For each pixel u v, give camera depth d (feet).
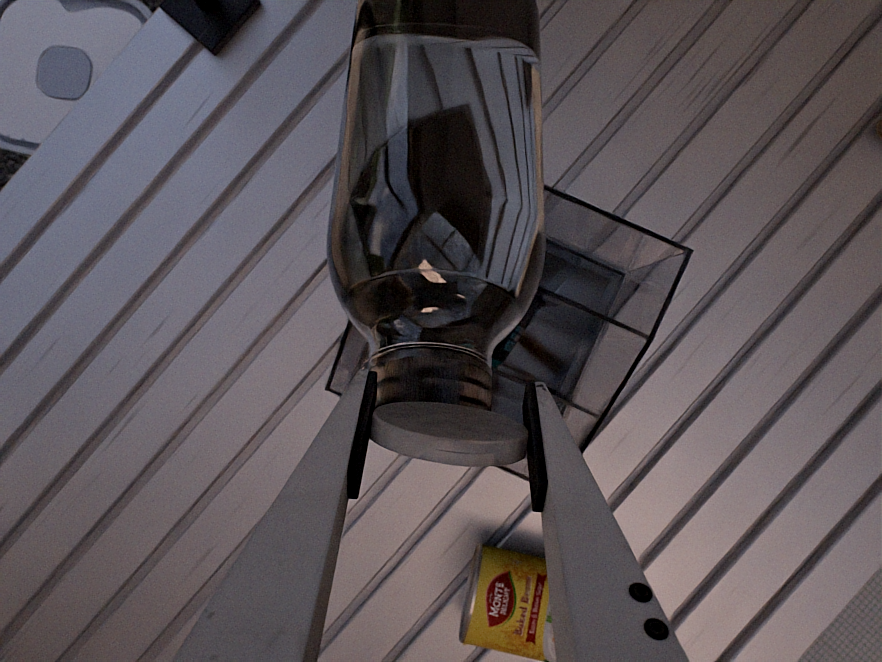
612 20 1.890
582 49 1.891
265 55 1.924
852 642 1.869
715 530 1.879
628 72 1.888
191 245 1.918
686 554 1.881
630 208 1.891
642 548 1.883
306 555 0.358
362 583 1.900
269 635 0.317
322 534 0.371
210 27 1.875
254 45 1.912
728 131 1.882
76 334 1.920
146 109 1.958
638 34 1.888
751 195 1.880
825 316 1.874
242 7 1.873
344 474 0.412
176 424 1.913
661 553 1.882
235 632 0.317
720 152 1.882
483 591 1.656
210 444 1.911
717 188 1.921
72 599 1.918
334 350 1.944
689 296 1.883
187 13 1.876
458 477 1.895
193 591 1.911
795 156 1.877
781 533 1.875
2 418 1.925
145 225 1.917
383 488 1.917
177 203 1.915
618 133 1.888
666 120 1.885
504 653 1.891
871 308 1.889
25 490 1.922
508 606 1.648
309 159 1.907
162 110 1.917
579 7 1.892
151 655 1.953
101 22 3.476
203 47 1.919
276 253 1.909
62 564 1.933
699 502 1.898
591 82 1.890
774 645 1.875
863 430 1.871
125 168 1.919
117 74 1.920
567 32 1.892
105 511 1.918
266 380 1.908
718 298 1.882
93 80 3.469
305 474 0.410
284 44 1.949
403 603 1.898
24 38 3.481
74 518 1.919
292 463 1.906
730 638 1.877
